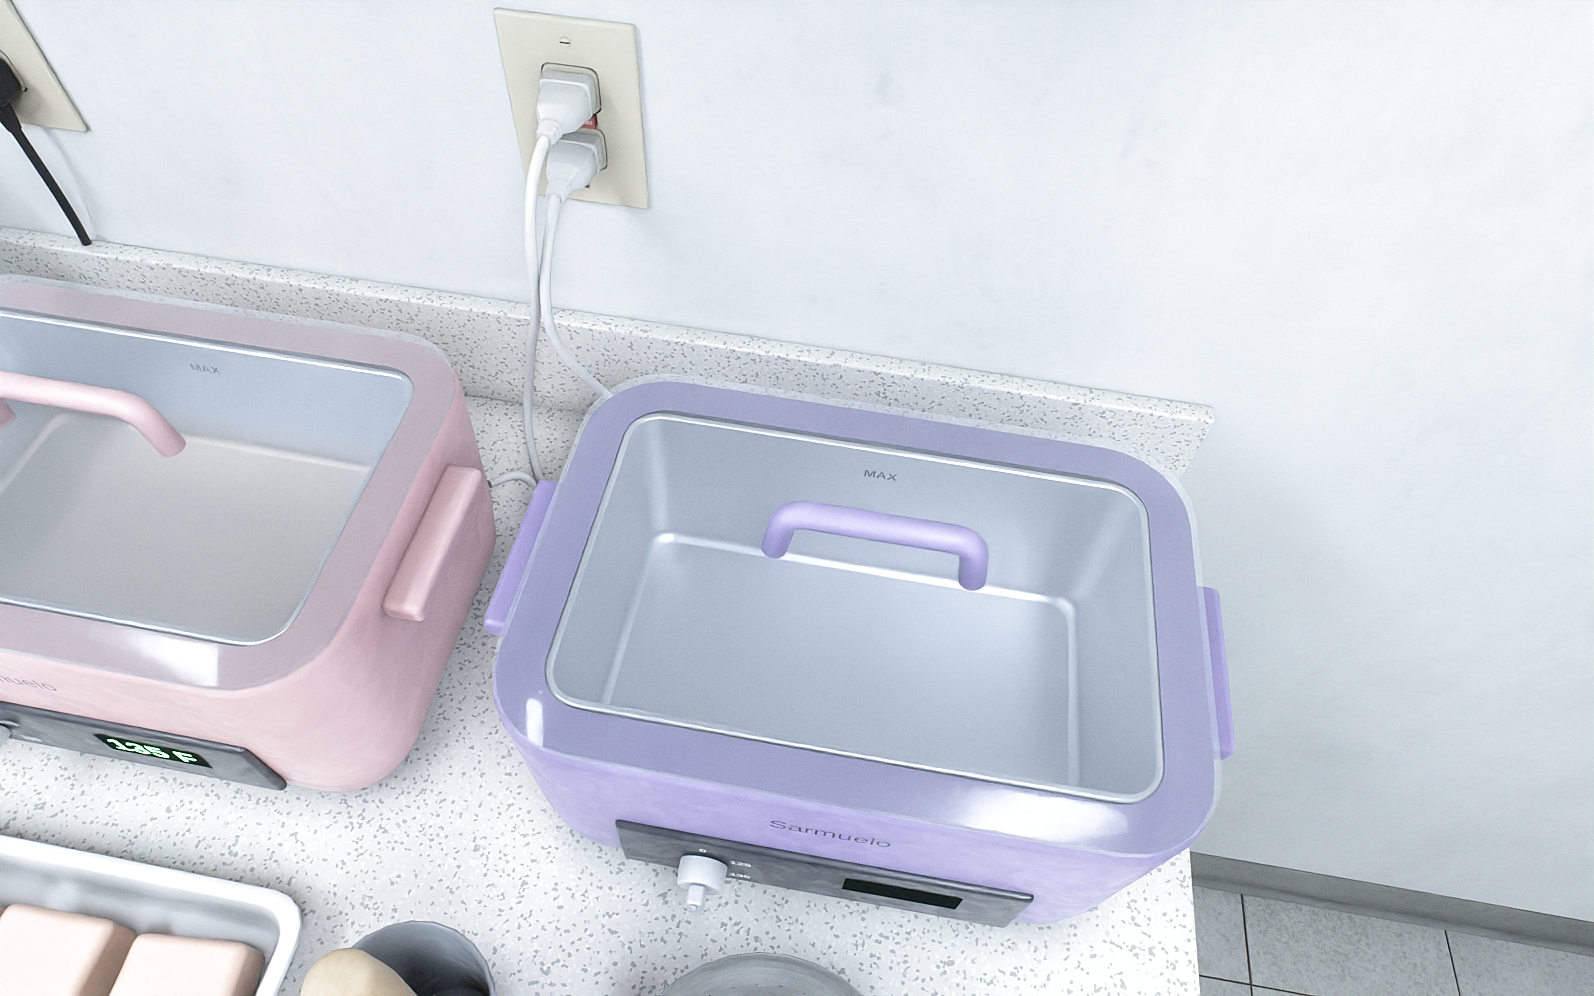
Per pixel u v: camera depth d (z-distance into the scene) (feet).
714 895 1.868
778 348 2.290
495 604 1.668
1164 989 1.798
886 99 1.775
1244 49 1.593
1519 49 1.521
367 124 2.012
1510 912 4.478
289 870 1.860
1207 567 2.751
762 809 1.456
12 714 1.736
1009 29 1.634
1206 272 1.957
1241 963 4.584
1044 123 1.759
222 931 1.781
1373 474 2.338
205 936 1.775
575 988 1.760
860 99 1.784
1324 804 3.896
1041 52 1.656
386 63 1.888
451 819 1.932
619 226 2.120
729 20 1.704
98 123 2.130
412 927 1.509
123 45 1.955
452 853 1.893
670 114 1.876
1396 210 1.776
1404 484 2.347
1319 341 2.046
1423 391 2.106
